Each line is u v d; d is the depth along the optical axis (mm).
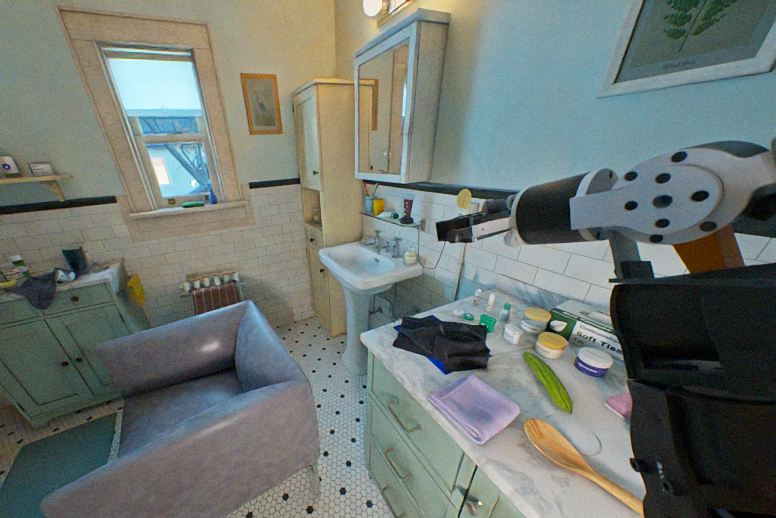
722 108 554
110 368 1138
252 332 1168
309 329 2356
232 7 1466
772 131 512
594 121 730
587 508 425
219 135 1659
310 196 2028
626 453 495
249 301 1381
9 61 1230
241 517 1154
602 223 189
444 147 1178
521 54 844
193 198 1795
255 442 837
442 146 1186
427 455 723
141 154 1592
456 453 610
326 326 2216
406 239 1537
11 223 1438
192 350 1200
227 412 779
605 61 686
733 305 139
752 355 136
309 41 1674
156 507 740
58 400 1575
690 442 150
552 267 896
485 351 740
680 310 159
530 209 234
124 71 1402
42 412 1565
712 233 161
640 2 605
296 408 876
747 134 536
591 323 724
